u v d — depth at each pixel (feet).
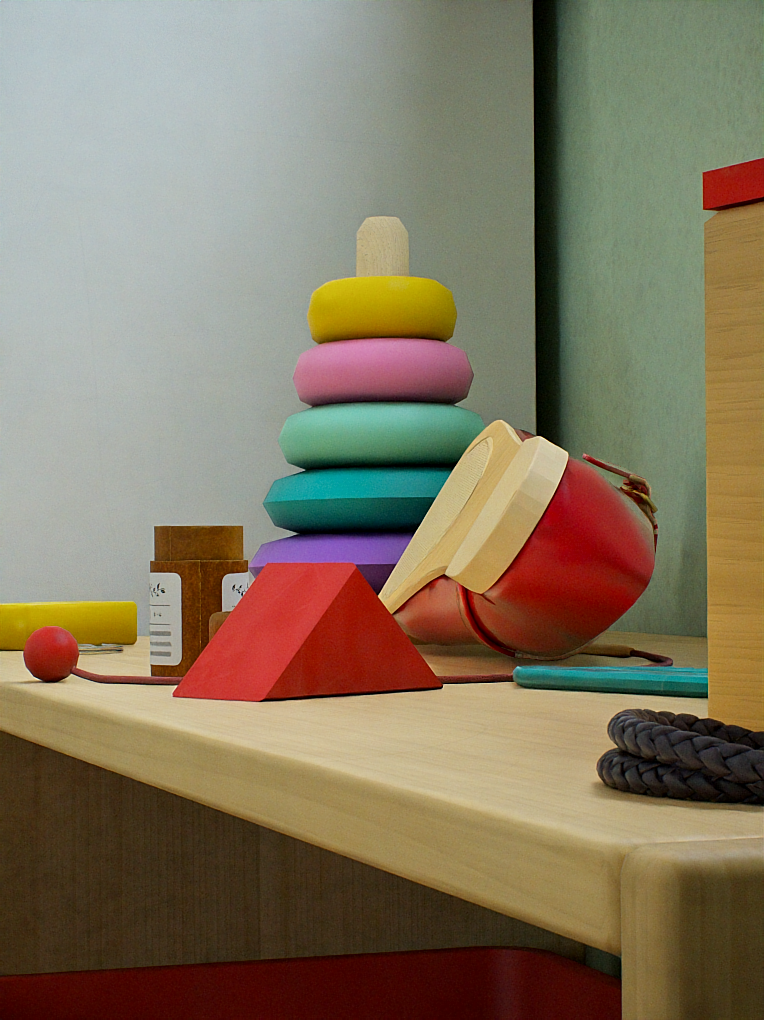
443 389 3.349
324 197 3.887
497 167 3.984
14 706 2.359
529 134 4.003
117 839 3.577
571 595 2.470
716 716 1.709
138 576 3.780
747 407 1.676
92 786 3.566
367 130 3.911
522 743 1.614
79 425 3.753
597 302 3.923
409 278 3.363
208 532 2.440
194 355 3.814
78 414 3.753
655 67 3.721
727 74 3.501
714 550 1.710
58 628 2.395
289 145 3.869
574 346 4.009
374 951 3.705
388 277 3.356
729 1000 1.039
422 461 3.324
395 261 3.398
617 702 2.026
